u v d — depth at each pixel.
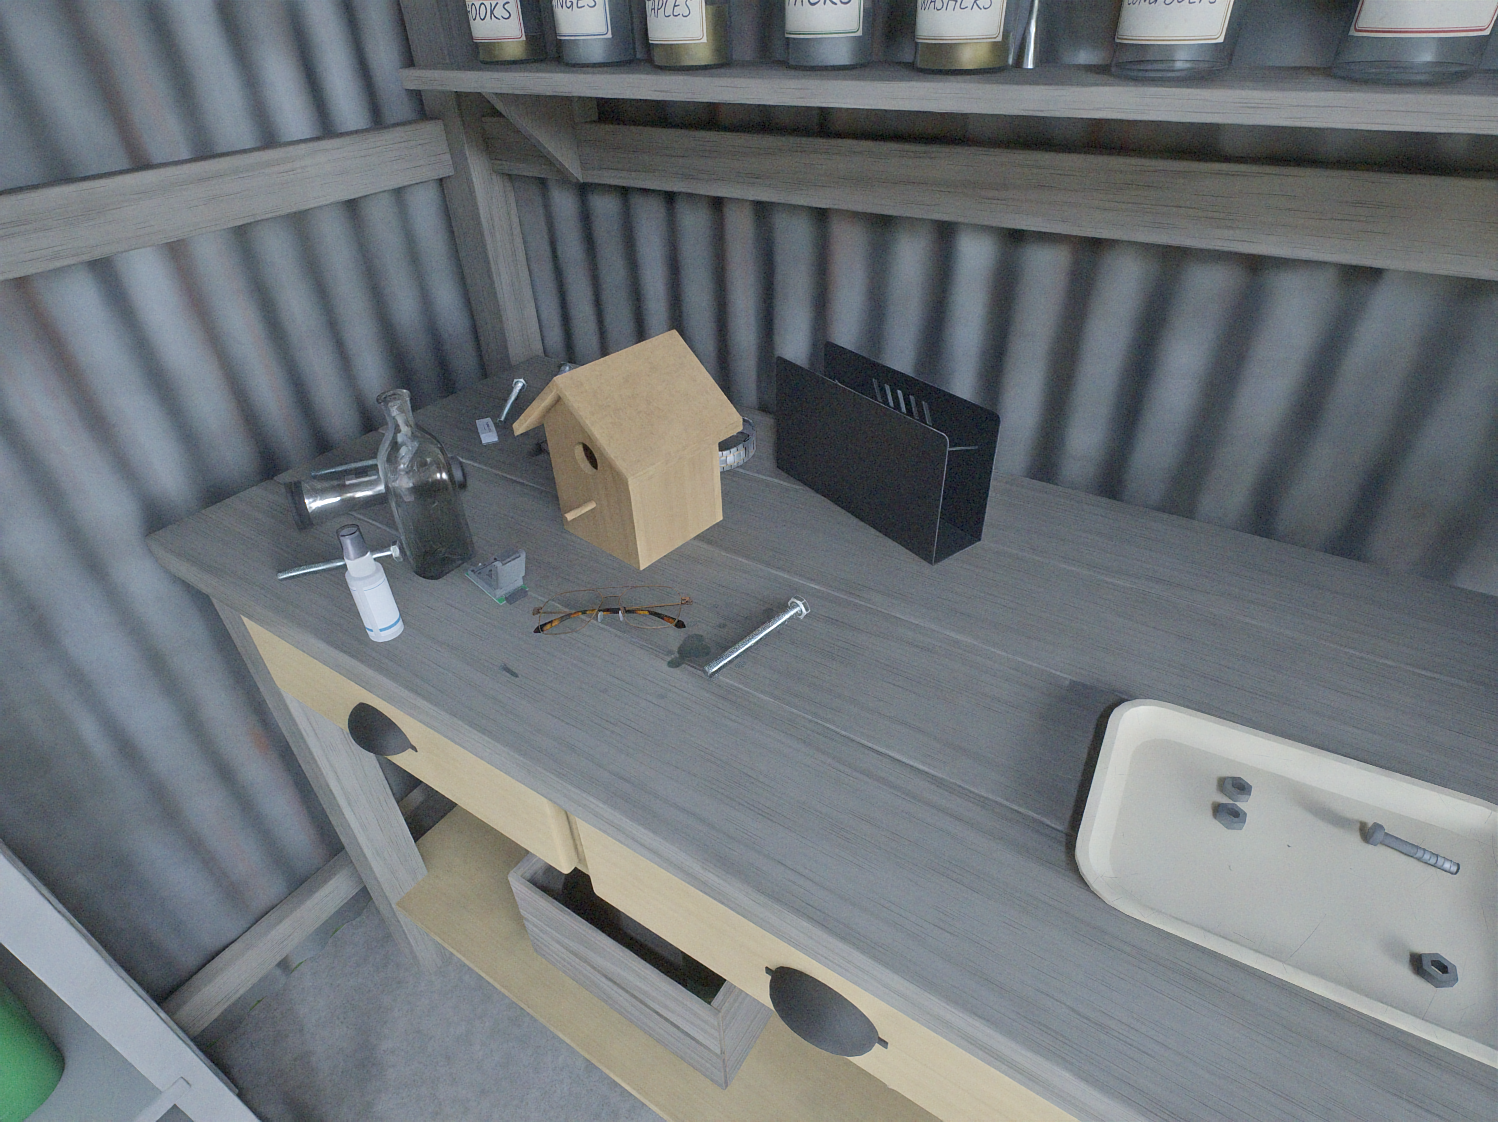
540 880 1.111
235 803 1.187
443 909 1.248
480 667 0.690
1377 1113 0.402
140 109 0.858
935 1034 0.516
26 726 0.942
